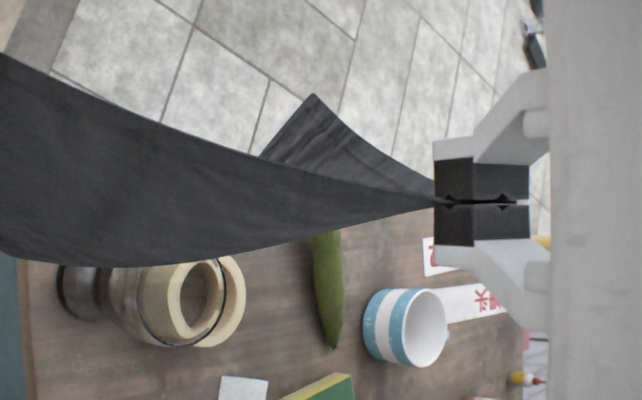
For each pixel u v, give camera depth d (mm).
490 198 153
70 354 589
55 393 575
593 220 110
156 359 657
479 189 152
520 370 1212
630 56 103
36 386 563
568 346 114
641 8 100
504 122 140
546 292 129
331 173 257
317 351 824
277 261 782
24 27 1360
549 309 129
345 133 270
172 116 1642
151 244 220
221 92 1757
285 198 180
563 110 116
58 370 579
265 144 1863
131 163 195
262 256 765
